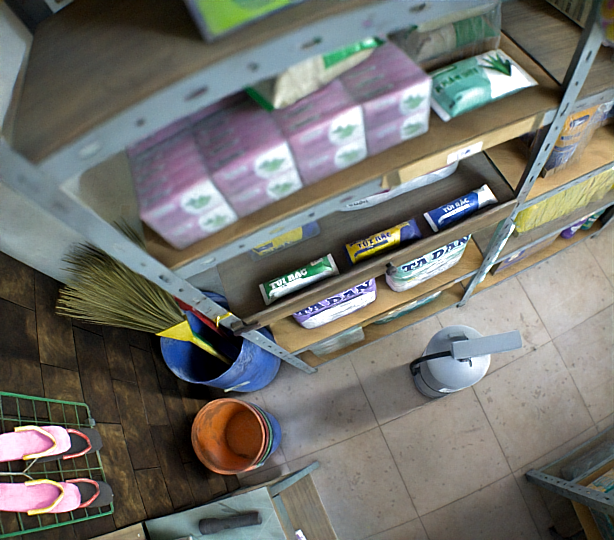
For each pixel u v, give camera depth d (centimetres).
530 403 156.3
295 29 32.6
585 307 165.7
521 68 59.8
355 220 99.9
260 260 100.7
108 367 115.0
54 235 90.7
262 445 134.4
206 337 176.7
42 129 33.9
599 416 147.1
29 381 79.1
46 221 85.3
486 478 148.7
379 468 158.9
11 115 58.3
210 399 182.1
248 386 163.6
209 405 143.6
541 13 67.9
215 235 60.6
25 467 65.8
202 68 32.7
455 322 175.8
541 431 150.9
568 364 158.5
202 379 156.9
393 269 87.7
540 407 154.7
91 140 33.8
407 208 98.6
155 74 32.8
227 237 60.1
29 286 92.5
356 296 119.1
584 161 94.4
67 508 64.7
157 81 32.3
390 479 156.3
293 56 35.0
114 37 37.7
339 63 49.1
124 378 120.9
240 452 158.2
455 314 177.1
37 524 60.7
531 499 141.2
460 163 100.7
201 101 35.7
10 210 76.8
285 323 137.7
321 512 135.1
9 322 80.2
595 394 151.0
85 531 72.0
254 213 60.7
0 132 59.9
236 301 97.8
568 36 64.3
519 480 145.3
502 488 145.7
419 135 60.7
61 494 63.5
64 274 106.0
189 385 167.2
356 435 165.9
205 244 60.4
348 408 170.8
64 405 87.5
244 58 33.2
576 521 125.5
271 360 168.5
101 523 78.2
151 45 35.1
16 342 80.1
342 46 35.8
